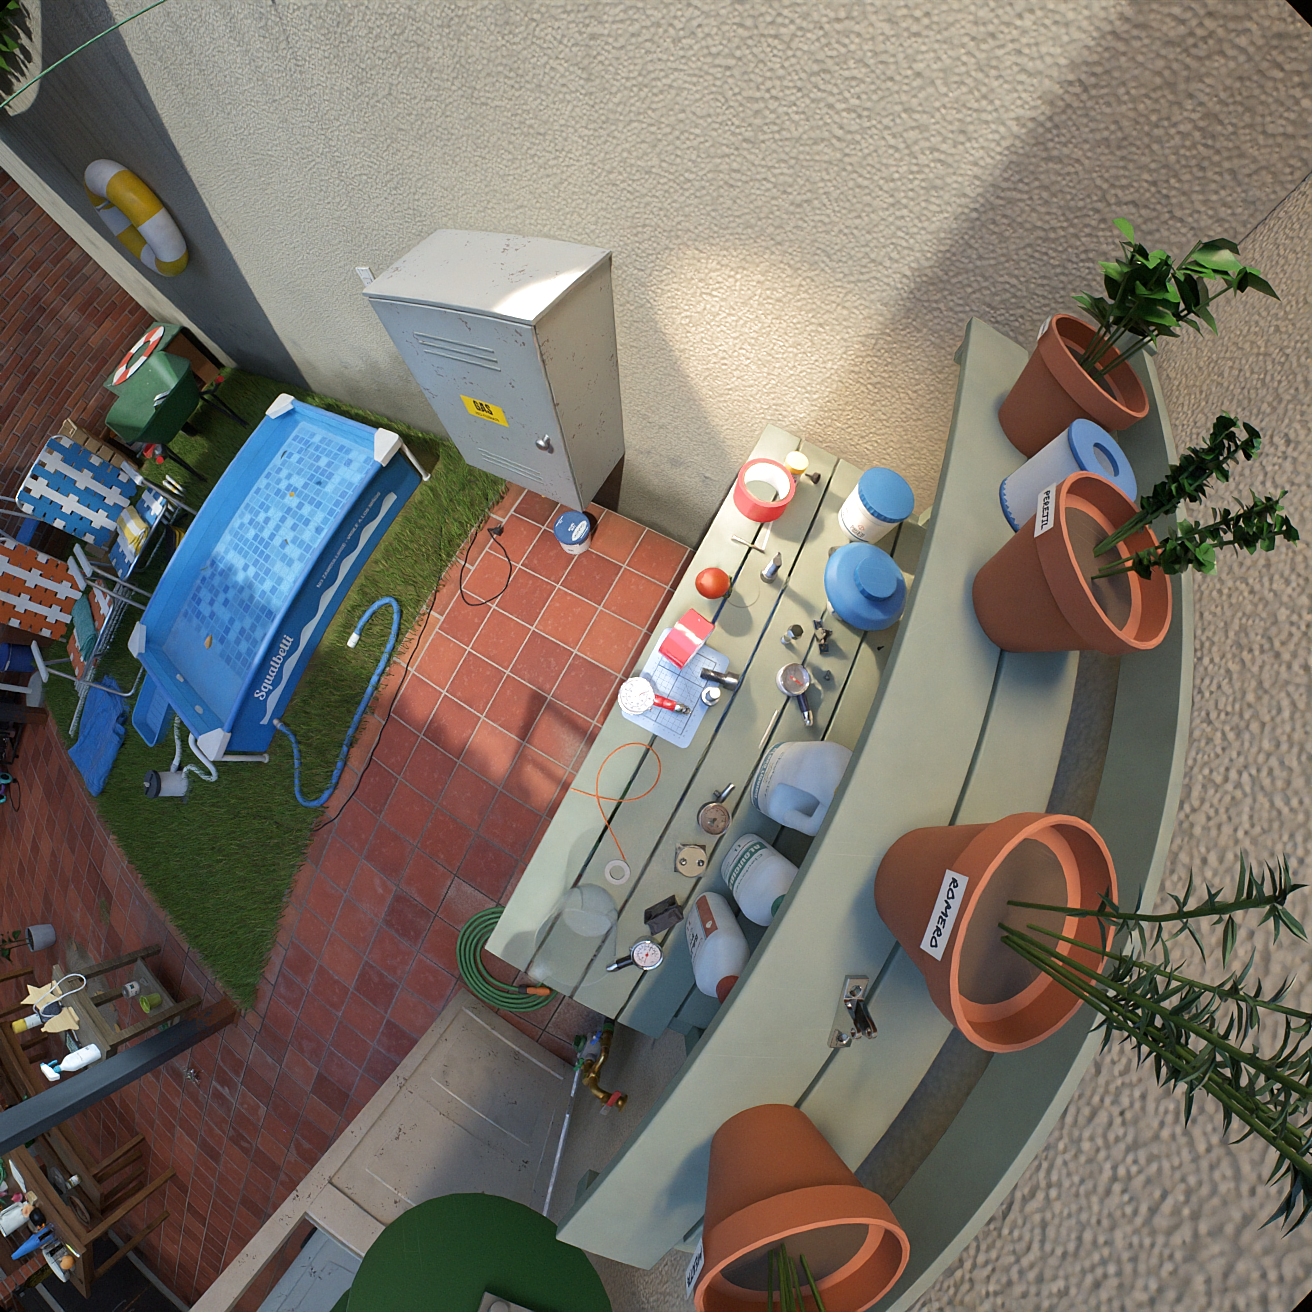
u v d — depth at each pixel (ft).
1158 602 0.646
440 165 1.646
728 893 2.119
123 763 4.743
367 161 1.646
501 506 5.585
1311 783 0.277
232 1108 3.503
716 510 4.320
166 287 3.858
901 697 0.989
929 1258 0.353
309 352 4.688
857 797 0.940
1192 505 0.693
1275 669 0.401
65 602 3.989
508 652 5.156
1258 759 0.397
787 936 0.874
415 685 5.073
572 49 0.918
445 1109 2.560
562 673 5.105
